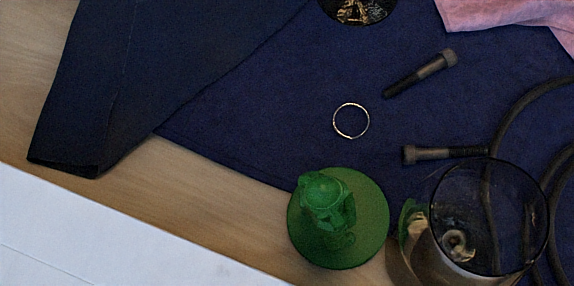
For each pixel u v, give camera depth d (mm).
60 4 667
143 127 613
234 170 614
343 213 492
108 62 639
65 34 657
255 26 645
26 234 442
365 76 639
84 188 608
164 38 648
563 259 585
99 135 617
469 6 651
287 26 656
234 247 591
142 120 614
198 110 627
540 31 654
